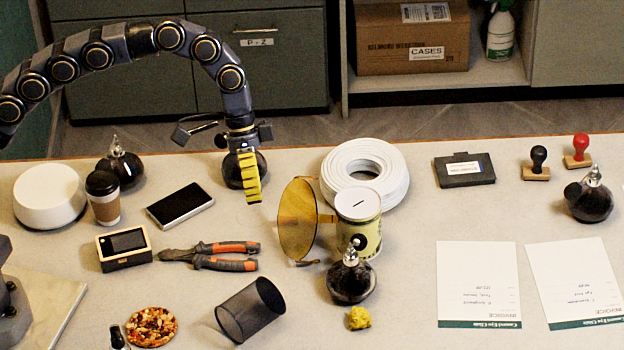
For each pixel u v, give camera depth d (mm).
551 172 2455
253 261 2284
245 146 1837
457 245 2320
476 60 4019
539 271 2265
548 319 2182
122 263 2296
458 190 2428
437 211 2388
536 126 3938
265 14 3701
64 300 2239
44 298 2244
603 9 3723
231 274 2291
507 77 3951
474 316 2194
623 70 3889
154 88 3882
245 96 1821
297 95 3920
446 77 3961
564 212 2373
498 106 4015
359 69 3958
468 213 2381
